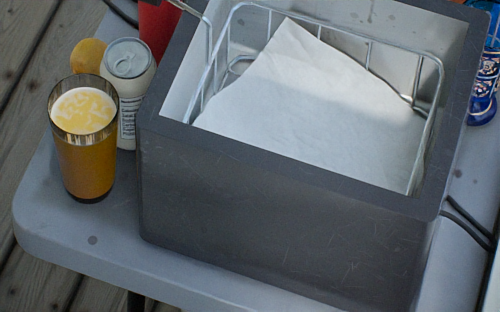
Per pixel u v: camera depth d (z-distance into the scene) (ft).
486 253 4.996
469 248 5.006
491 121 5.363
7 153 8.243
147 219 4.810
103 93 4.915
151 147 4.507
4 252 7.819
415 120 5.045
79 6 8.972
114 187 5.120
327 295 4.740
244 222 4.615
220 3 4.988
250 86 5.139
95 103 4.888
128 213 5.052
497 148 5.284
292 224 4.526
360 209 4.341
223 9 5.063
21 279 7.721
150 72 4.966
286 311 4.825
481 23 4.773
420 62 4.922
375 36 4.986
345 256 4.544
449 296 4.881
